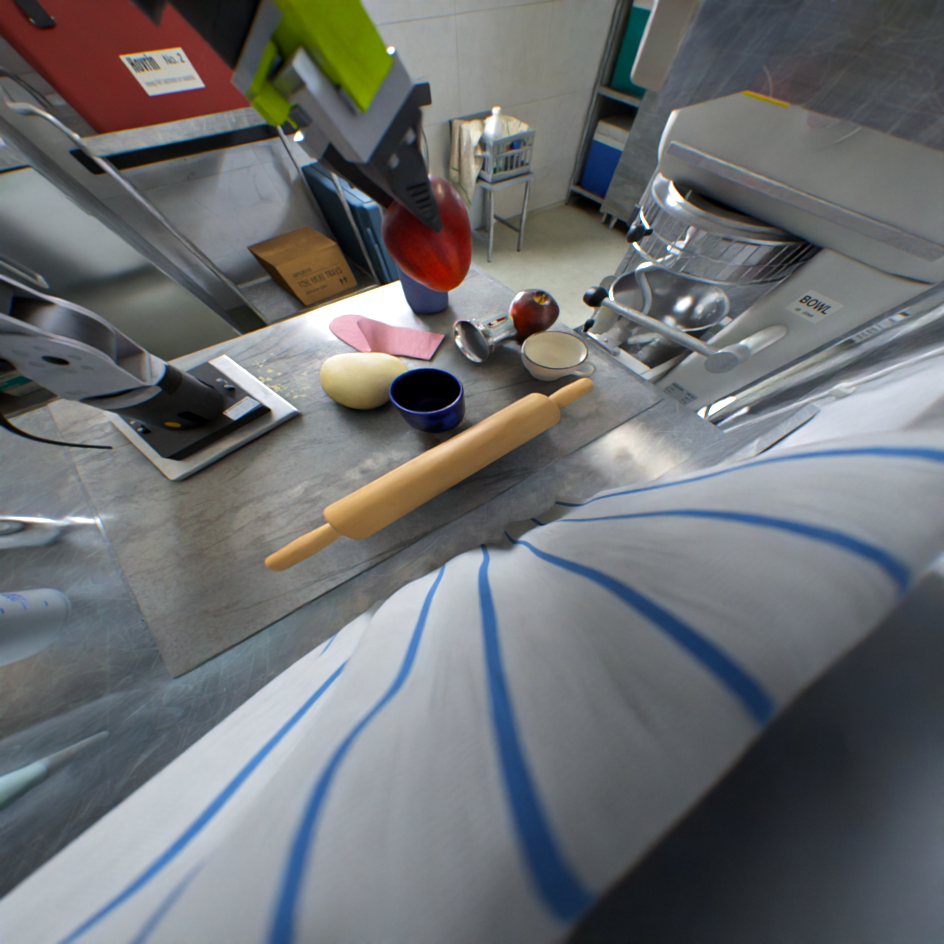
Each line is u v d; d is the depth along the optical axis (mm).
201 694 262
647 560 72
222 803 87
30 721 252
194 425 318
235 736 111
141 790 112
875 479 62
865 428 194
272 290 1538
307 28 86
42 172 741
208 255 1391
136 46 694
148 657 272
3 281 190
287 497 316
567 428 356
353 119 113
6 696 259
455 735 52
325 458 335
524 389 380
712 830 58
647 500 134
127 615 286
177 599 274
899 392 221
